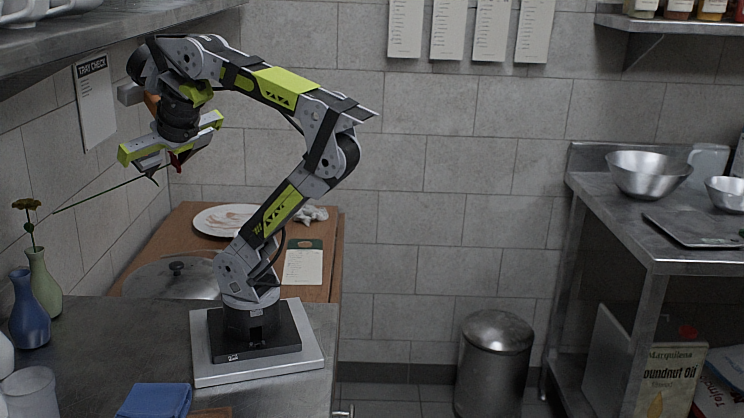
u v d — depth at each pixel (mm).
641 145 1941
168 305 1114
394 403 2217
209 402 873
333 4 1796
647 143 1968
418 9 1770
